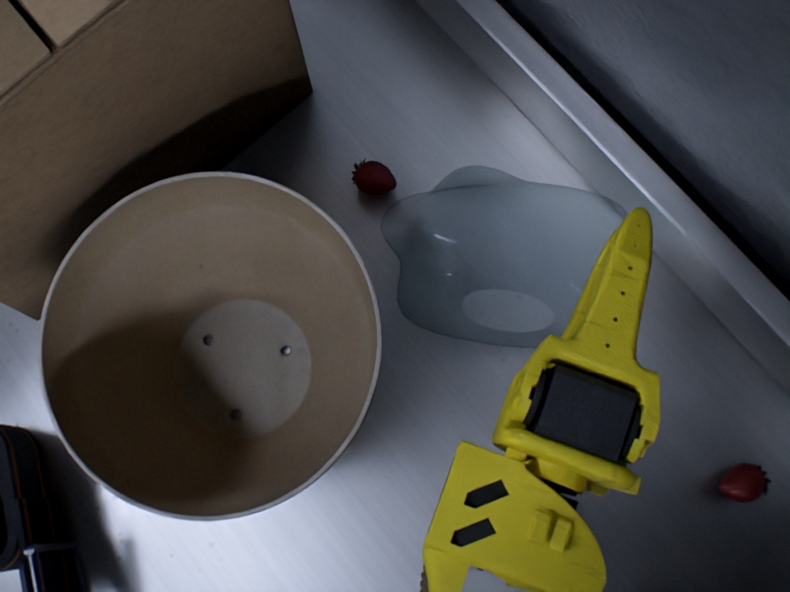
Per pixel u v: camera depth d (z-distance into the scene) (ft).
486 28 2.102
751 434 1.985
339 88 2.299
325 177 2.235
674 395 2.023
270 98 2.155
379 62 2.311
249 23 1.841
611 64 1.963
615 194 2.086
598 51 1.974
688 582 1.908
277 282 2.096
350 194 2.218
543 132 2.205
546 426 1.134
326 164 2.244
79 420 1.819
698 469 1.973
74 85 1.592
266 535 2.005
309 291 2.056
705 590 1.900
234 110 2.075
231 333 2.126
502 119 2.243
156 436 1.977
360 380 1.880
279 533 2.004
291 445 1.972
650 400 1.142
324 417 1.965
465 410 2.050
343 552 1.982
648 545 1.937
